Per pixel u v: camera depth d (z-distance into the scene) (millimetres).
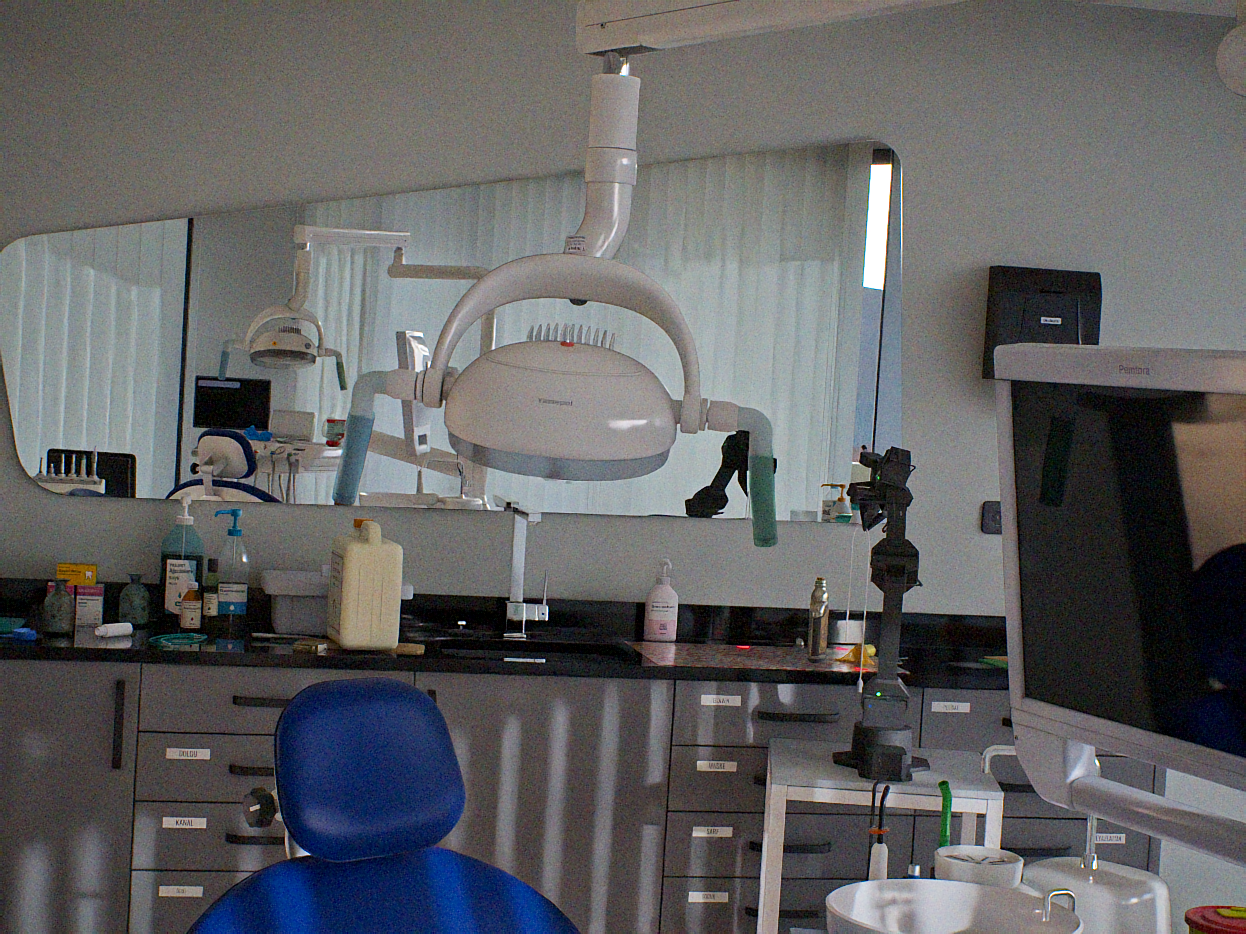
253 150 5241
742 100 5472
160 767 4792
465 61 5329
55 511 5200
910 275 5586
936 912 2567
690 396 2377
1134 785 5253
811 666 5126
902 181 5567
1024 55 5611
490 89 5345
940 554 5648
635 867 5019
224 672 4807
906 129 5561
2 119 5123
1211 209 5739
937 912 2567
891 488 4839
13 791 4732
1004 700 5174
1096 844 5243
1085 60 5645
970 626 5652
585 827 4990
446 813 2391
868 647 5320
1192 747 2102
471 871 2479
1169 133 5703
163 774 4794
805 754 4836
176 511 5257
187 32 5194
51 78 5139
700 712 5027
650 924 5034
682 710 5019
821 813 5114
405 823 2341
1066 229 5663
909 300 5590
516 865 4963
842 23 5511
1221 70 1854
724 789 5050
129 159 5185
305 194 5272
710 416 2373
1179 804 2163
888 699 4752
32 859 4749
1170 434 2089
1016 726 2361
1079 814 5229
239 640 4978
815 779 4554
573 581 5460
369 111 5290
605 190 2450
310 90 5259
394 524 5363
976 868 2568
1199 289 5746
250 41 5224
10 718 4722
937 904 2569
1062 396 2234
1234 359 1991
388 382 2392
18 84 5125
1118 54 5662
